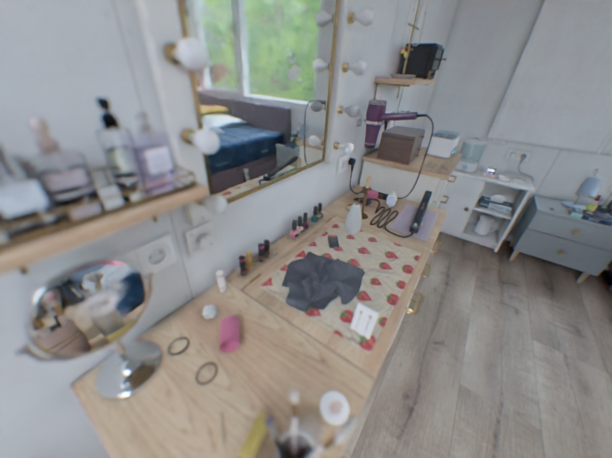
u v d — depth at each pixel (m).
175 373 0.521
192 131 0.490
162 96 0.446
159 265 0.567
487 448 1.052
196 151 0.527
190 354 0.556
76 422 0.544
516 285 1.890
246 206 0.754
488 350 1.428
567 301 1.780
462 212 2.247
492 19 1.891
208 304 0.672
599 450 1.069
